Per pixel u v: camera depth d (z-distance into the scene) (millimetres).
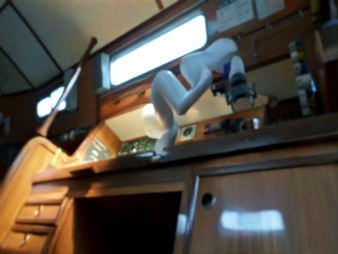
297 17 1037
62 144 1894
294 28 1040
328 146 503
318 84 769
